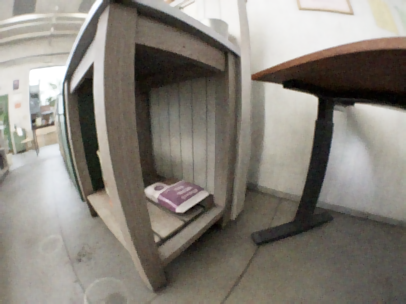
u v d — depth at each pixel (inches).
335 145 29.43
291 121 35.60
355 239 20.82
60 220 30.13
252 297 16.44
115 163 11.44
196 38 15.97
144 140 43.33
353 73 8.42
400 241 12.13
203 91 30.05
